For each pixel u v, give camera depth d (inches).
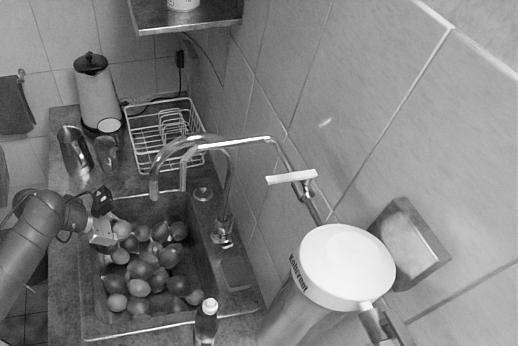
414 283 13.82
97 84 40.74
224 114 35.43
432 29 11.43
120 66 47.15
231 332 31.49
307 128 20.13
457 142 11.25
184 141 24.40
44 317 70.82
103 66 39.96
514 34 9.33
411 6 12.06
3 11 39.35
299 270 14.54
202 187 39.66
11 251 24.88
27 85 47.12
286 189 24.23
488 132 10.24
